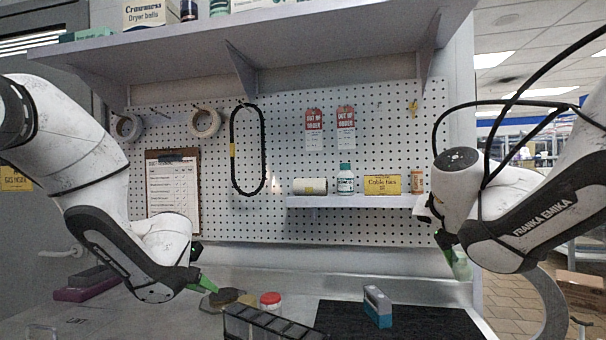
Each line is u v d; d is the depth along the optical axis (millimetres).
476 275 766
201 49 741
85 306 811
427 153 773
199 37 674
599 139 249
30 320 754
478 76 4640
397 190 723
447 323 672
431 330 646
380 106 798
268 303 705
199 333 670
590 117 262
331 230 838
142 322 727
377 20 621
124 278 436
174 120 955
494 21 2825
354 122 805
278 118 871
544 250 325
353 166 820
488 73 4499
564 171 273
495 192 412
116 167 397
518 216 322
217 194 924
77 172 354
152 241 503
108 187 383
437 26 616
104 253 399
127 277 436
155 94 1000
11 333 695
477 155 431
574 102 7020
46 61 787
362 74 832
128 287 453
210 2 754
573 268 2833
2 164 1180
